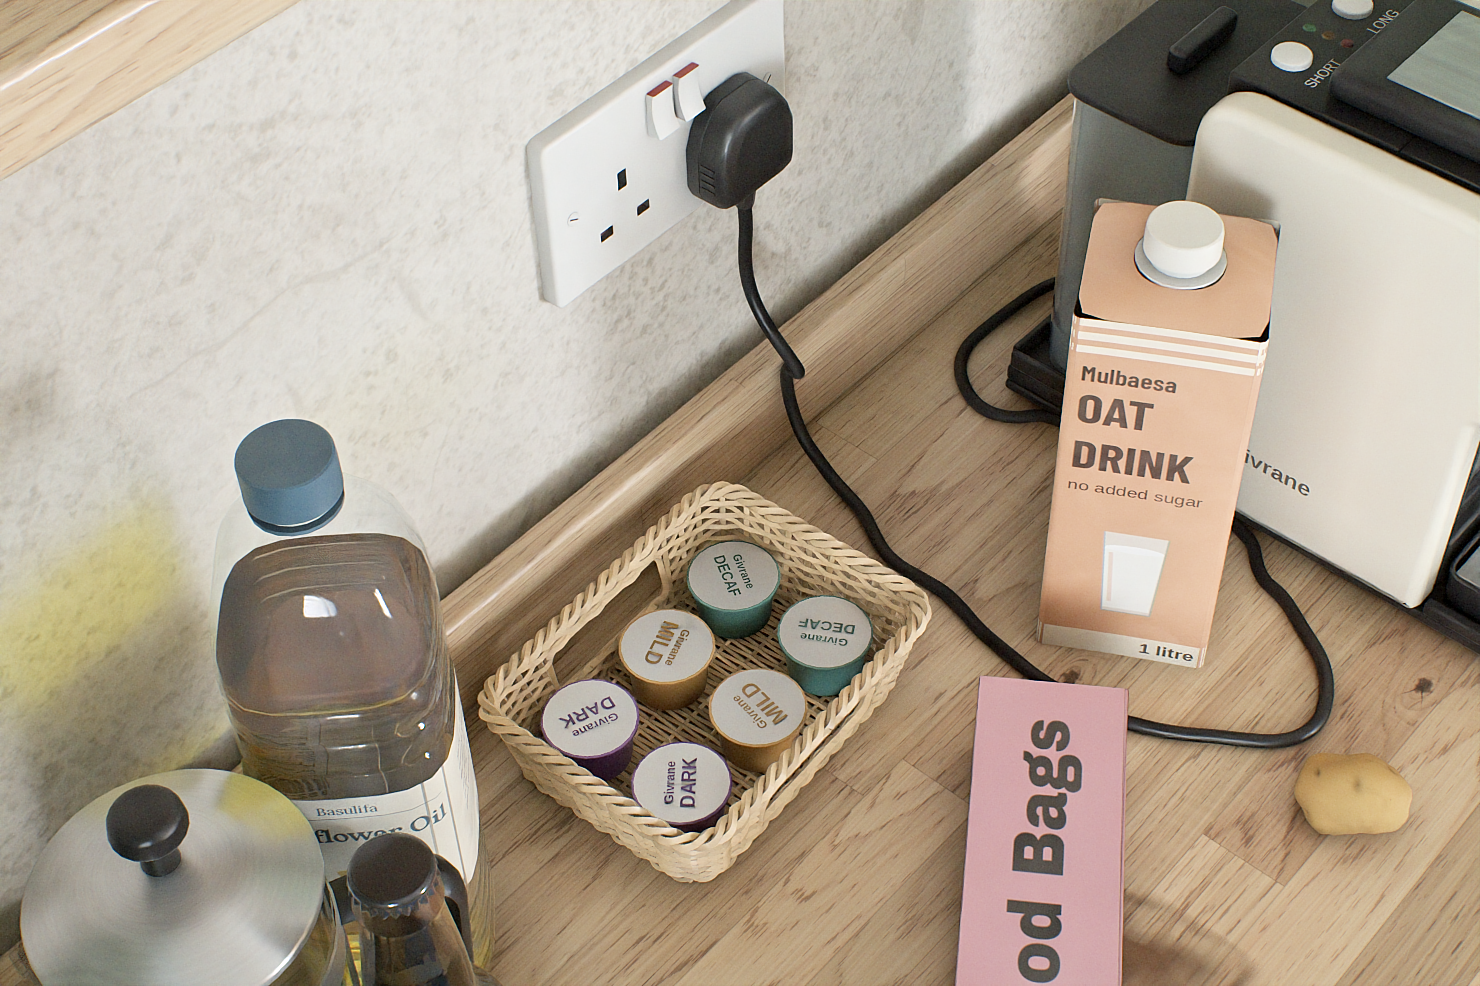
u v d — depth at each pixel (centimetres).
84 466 79.7
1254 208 95.0
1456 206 88.6
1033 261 120.8
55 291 74.7
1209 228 88.7
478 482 99.0
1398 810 94.0
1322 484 101.6
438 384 93.3
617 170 94.1
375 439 91.8
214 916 72.5
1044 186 120.5
